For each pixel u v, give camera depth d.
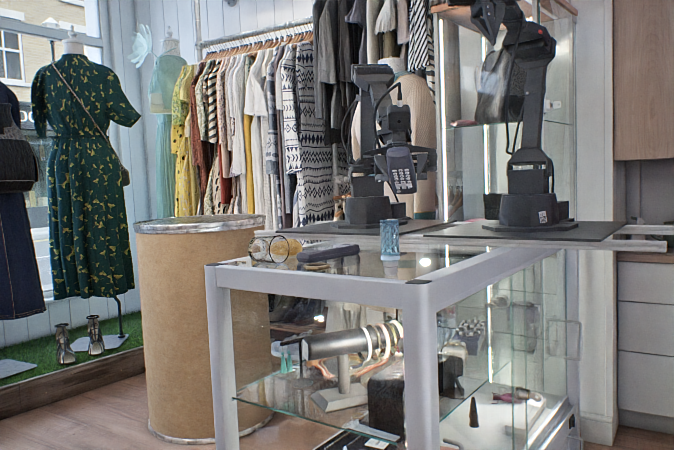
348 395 1.111
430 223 1.577
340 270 2.767
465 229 1.377
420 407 0.877
